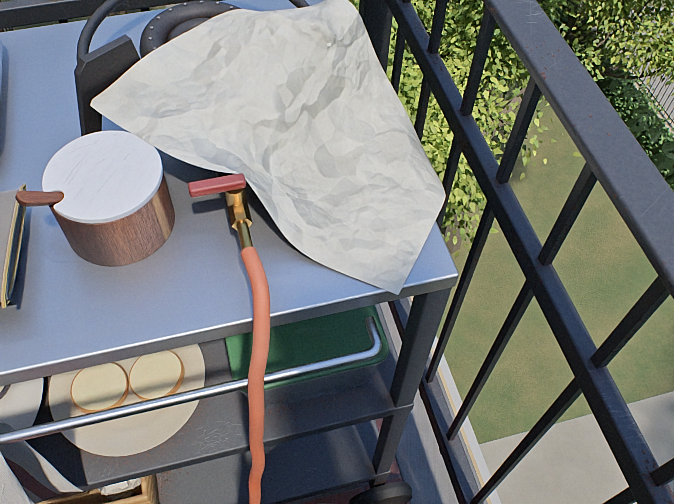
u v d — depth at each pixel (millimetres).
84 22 770
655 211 446
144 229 553
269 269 577
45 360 522
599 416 573
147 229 557
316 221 603
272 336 778
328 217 609
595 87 517
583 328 602
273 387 745
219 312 552
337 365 578
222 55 620
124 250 559
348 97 662
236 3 797
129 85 603
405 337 712
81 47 643
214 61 620
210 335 551
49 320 543
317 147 645
